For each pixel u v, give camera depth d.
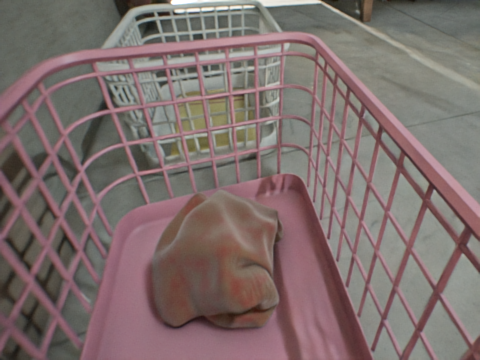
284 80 1.047
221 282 0.358
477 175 0.674
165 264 0.392
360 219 0.371
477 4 2.050
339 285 0.438
